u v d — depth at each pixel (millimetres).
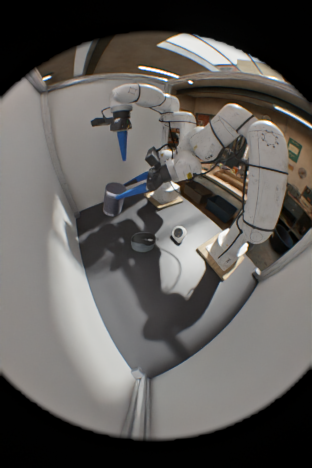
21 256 100
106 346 199
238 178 1064
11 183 87
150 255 456
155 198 665
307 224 1242
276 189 114
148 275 404
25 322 53
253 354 81
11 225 89
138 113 375
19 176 110
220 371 95
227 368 92
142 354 231
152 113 400
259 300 244
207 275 404
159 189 606
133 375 166
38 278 125
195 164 290
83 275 362
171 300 349
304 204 1127
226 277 381
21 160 107
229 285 373
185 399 54
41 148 206
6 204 77
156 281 391
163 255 458
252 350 93
